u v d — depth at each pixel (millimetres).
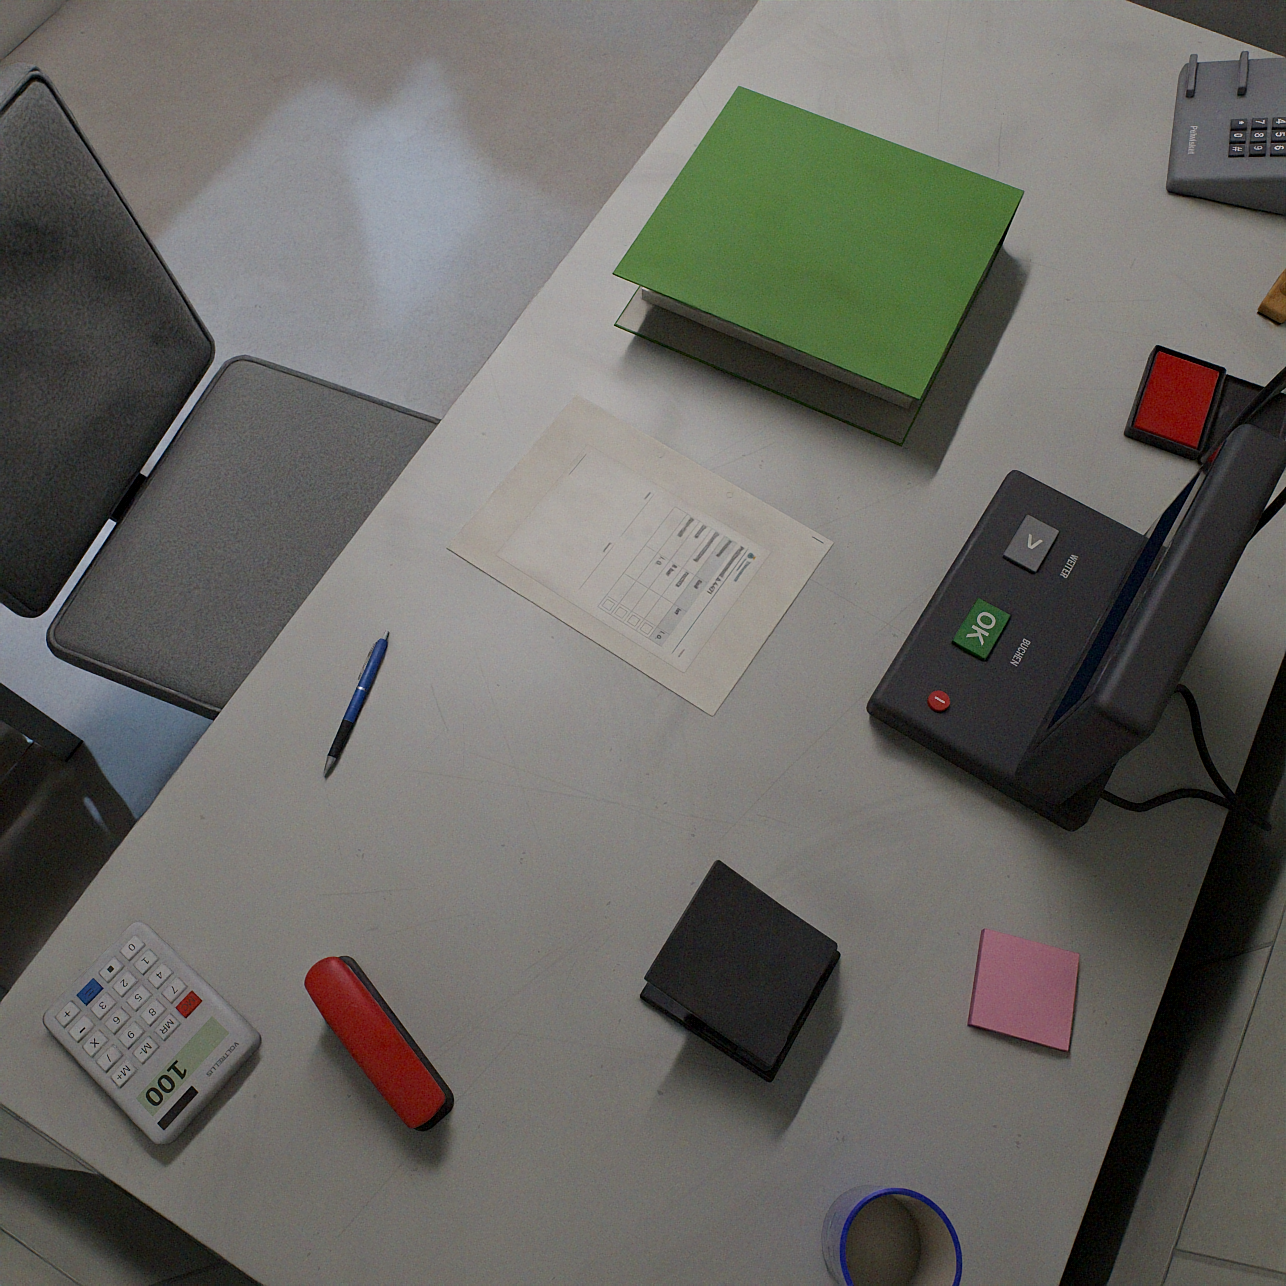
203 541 1350
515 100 2292
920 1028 872
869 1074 858
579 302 1154
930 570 1033
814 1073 858
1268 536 1049
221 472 1388
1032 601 976
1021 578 985
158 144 2237
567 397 1107
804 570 1030
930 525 1052
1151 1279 812
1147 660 759
